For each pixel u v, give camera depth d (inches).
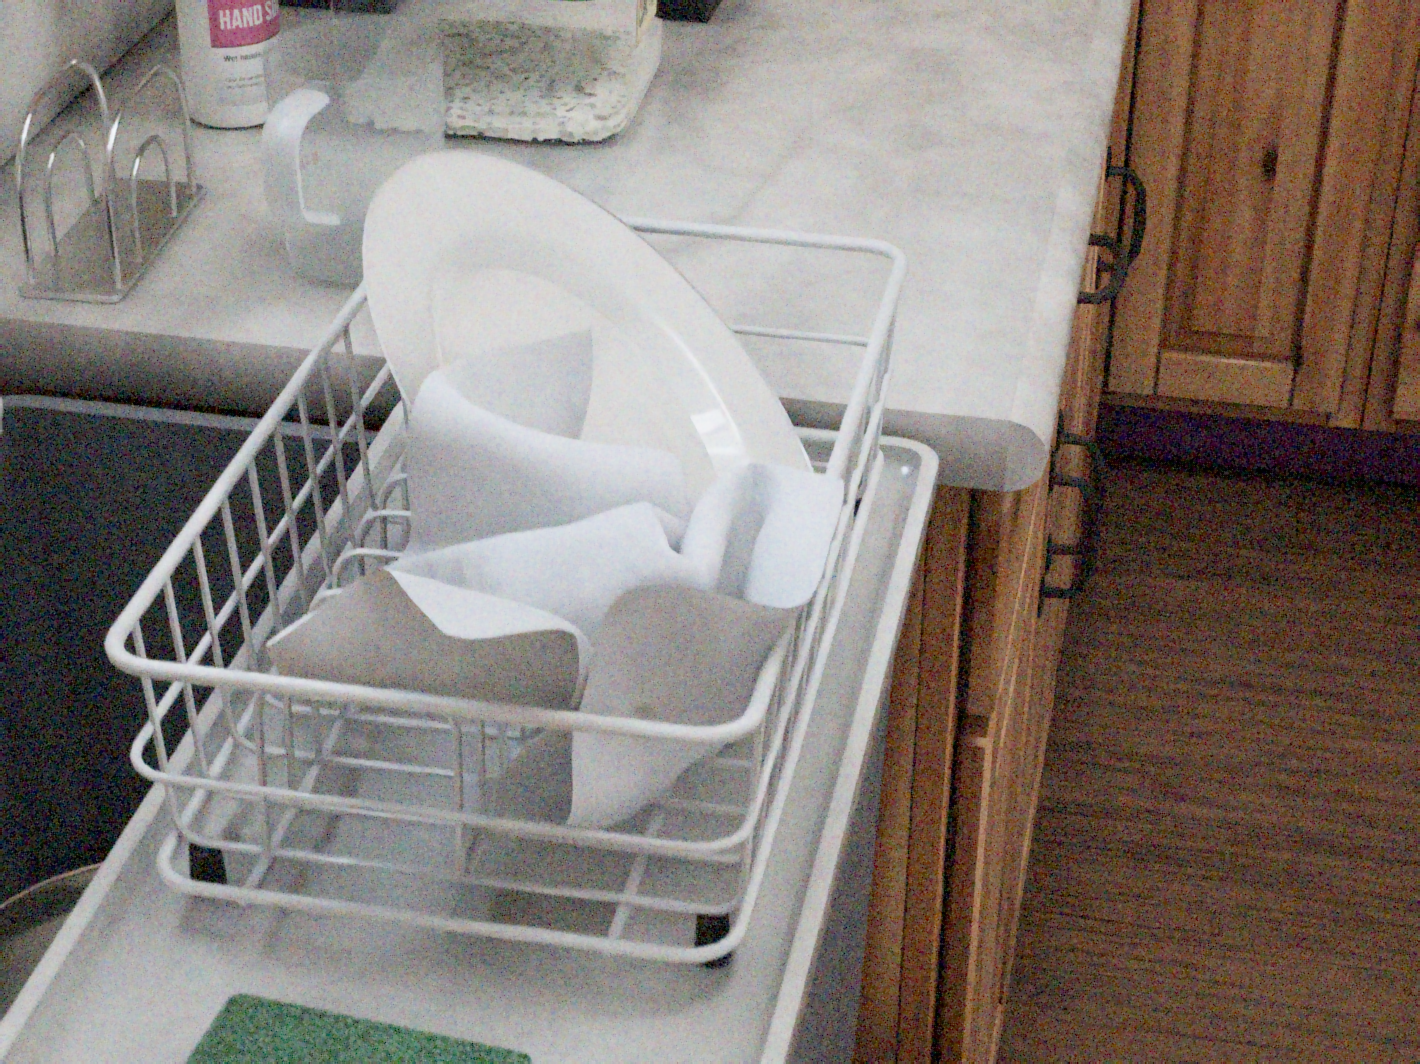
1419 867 96.20
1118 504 118.35
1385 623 110.16
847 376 51.58
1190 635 109.24
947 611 53.56
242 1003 35.00
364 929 38.48
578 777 35.39
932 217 58.03
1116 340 115.14
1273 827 98.16
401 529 48.14
